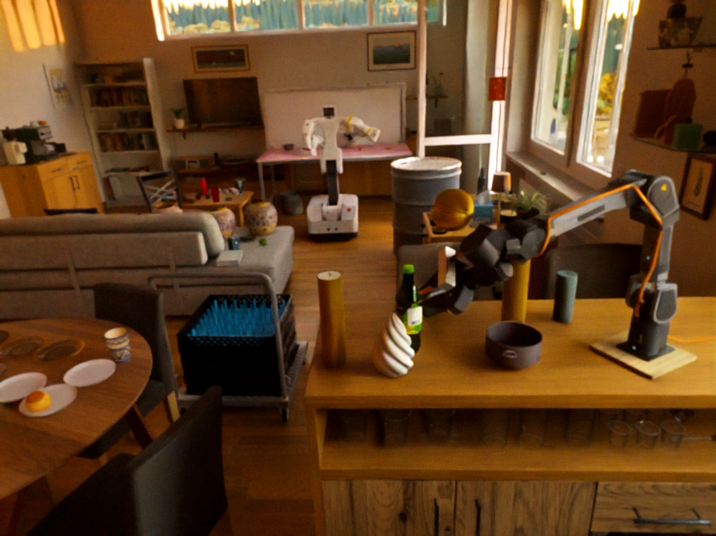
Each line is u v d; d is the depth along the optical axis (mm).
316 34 6553
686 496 1167
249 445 2523
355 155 5751
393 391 1118
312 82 6769
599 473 1155
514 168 4555
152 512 1333
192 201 5425
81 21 6637
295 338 2984
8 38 5430
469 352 1252
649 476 1151
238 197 5626
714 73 1743
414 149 6586
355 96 6264
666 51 2023
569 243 3312
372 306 1512
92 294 3767
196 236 3565
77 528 1553
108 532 1533
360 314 1467
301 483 2280
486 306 1480
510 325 1248
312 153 5289
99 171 7012
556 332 1325
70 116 6452
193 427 1403
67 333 2093
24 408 1621
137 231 3652
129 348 1872
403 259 2113
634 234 2295
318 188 7066
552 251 2008
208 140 7117
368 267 4646
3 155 5298
